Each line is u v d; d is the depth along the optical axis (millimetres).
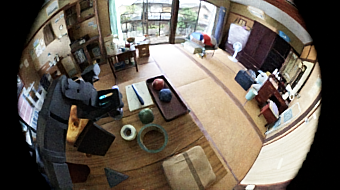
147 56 2011
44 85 540
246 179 397
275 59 1195
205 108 1190
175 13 1886
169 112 346
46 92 608
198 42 2037
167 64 1829
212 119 1079
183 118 337
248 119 1071
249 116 1113
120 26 1571
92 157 179
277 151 300
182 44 2612
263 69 1736
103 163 180
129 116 320
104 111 160
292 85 486
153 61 1868
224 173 184
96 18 963
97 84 1306
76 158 144
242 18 1902
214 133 947
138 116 326
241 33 2084
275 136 536
